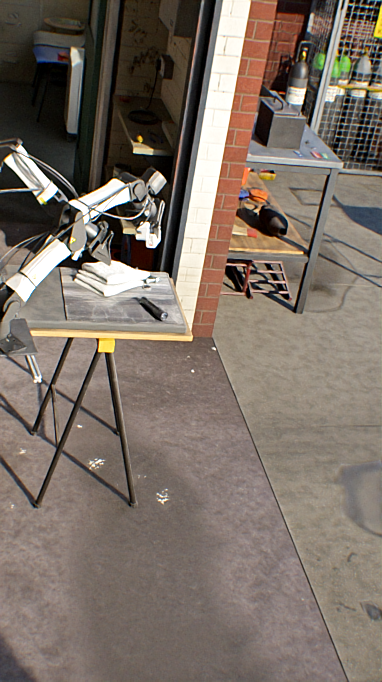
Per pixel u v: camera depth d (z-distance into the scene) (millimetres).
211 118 3622
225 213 3865
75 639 2554
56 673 2444
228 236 3928
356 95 6683
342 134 6465
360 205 6109
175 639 2606
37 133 6451
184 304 4078
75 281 2892
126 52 4405
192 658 2555
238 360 4054
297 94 6208
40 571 2762
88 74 5124
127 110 4239
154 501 3125
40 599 2664
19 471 3160
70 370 3779
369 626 2760
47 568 2777
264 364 4057
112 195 2471
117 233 4929
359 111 6778
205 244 3930
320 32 6598
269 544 3018
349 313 4637
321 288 4851
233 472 3333
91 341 4012
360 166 6873
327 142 6479
